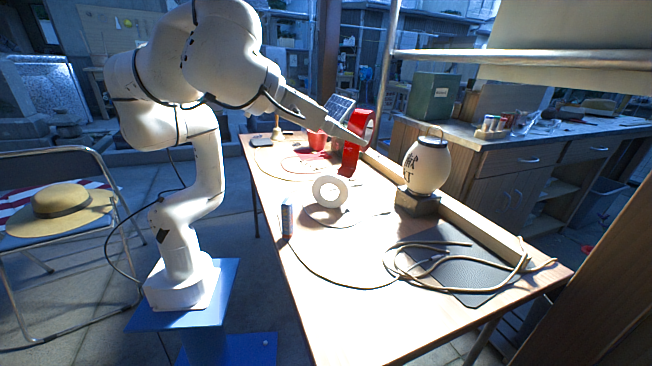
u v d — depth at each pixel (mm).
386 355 389
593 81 695
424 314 456
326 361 377
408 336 418
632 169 1926
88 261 1418
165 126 435
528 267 575
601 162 1652
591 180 1709
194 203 554
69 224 1044
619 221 460
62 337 1046
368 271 542
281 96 338
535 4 794
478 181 1134
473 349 792
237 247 1583
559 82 764
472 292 503
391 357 387
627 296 463
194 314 590
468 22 6843
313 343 400
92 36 3978
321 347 395
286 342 1075
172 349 1026
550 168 1346
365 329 425
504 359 1038
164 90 327
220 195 607
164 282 580
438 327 435
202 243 1599
